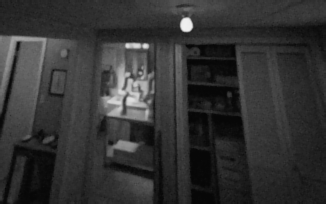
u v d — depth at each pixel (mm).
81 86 1976
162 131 1869
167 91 1954
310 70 1673
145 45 3936
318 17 1235
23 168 2182
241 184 1719
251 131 1685
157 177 1771
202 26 1874
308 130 1583
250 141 1666
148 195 2257
